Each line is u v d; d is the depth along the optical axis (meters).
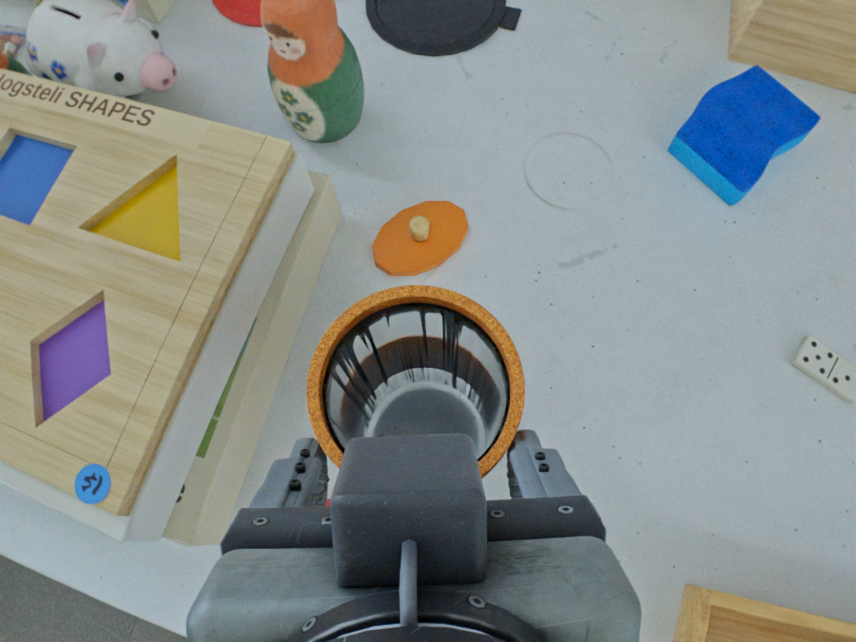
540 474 0.199
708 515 0.361
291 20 0.339
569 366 0.392
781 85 0.427
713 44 0.473
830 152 0.440
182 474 0.319
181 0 0.500
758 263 0.412
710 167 0.414
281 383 0.393
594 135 0.446
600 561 0.130
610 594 0.119
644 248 0.417
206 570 0.357
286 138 0.451
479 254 0.418
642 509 0.363
